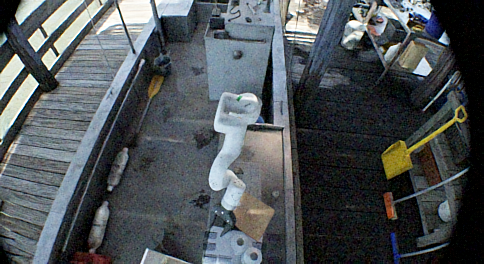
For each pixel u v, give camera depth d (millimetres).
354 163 2323
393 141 2478
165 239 1914
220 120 897
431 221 1766
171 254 1848
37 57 2534
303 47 3418
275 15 3101
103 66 3168
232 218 999
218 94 2691
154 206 2072
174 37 3426
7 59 2201
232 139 913
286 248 1135
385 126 2596
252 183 1347
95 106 2743
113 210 2043
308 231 1954
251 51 2125
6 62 2195
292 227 1551
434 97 2519
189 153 2382
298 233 1862
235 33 1980
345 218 2010
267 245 1162
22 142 2445
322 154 2382
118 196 2118
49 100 2816
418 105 2742
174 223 1991
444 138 1766
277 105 2164
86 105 2754
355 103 2791
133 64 2497
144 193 2139
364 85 2980
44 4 2602
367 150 2411
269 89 2724
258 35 1970
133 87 2592
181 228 1968
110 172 2119
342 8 1619
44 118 2645
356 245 1875
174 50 3349
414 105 2789
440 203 1853
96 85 2950
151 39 2939
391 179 2217
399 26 3100
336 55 3331
